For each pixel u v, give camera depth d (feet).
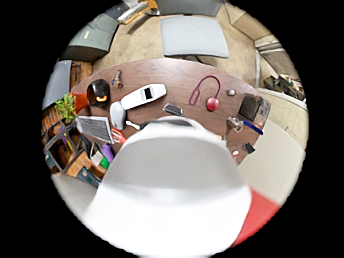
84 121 0.851
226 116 0.700
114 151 1.133
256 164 0.736
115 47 1.714
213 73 0.530
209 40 0.817
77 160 0.973
